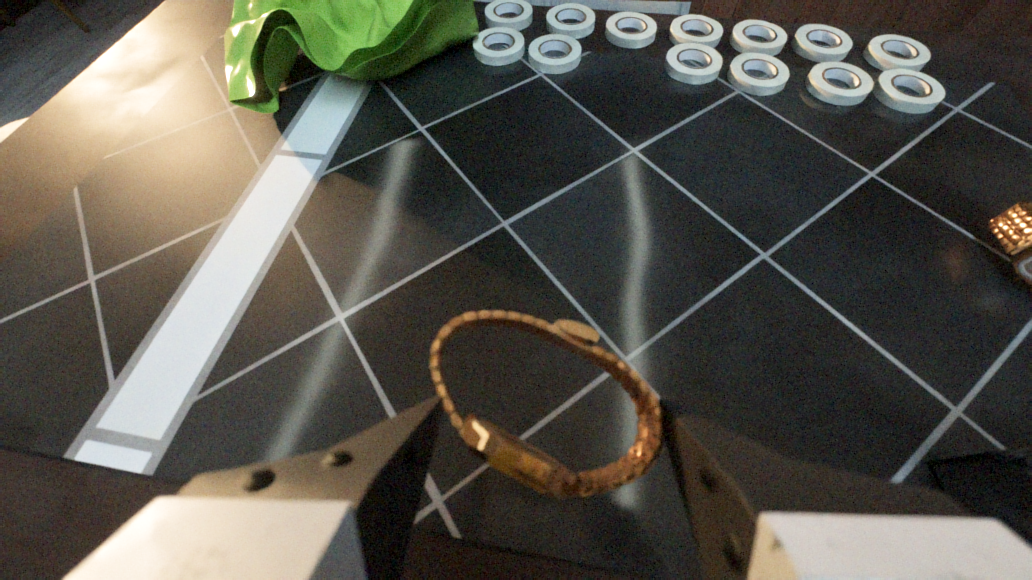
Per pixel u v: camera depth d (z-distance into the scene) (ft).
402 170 0.985
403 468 0.324
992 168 0.951
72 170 1.010
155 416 0.700
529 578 0.577
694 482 0.326
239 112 1.108
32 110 5.573
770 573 0.216
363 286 0.823
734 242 0.860
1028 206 0.813
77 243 0.892
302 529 0.223
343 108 1.108
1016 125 1.022
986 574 0.189
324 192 0.954
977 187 0.923
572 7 1.299
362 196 0.945
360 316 0.789
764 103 1.084
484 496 0.629
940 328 0.753
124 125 1.093
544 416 0.688
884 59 1.131
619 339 0.755
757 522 0.229
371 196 0.945
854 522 0.218
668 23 1.291
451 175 0.974
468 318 0.406
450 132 1.050
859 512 0.233
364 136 1.049
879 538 0.208
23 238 0.905
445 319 0.782
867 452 0.650
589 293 0.805
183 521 0.230
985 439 0.656
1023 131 1.011
